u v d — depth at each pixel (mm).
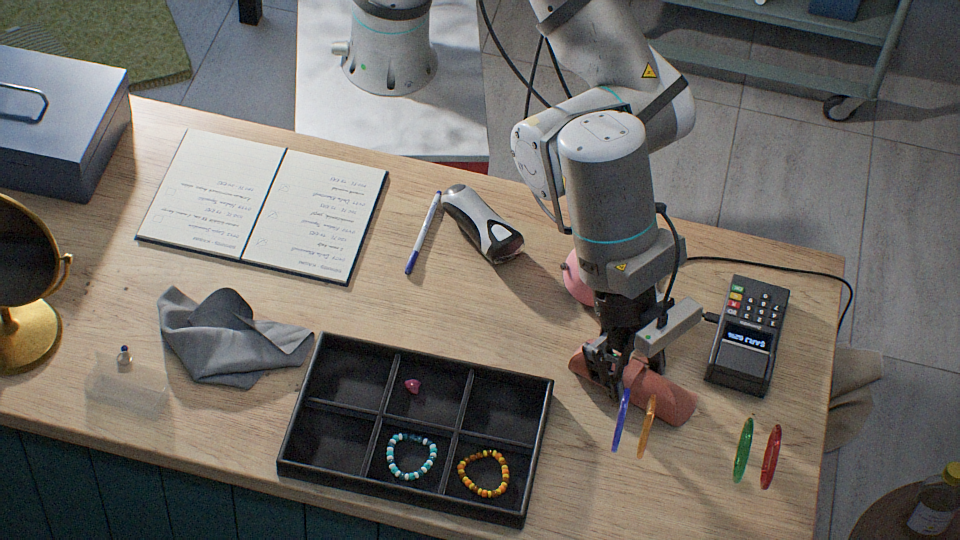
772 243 2035
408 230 2021
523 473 1784
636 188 1652
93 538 2075
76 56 3447
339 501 1764
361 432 1810
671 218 2055
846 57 3584
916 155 3392
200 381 1850
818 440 1841
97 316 1910
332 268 1966
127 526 2018
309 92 2419
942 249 3222
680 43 3590
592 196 1651
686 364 1903
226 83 3441
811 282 1995
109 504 1981
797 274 2003
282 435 1812
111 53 3458
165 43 3485
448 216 2040
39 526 2092
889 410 2956
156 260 1971
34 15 3525
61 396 1833
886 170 3359
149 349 1882
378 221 2029
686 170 3333
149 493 1926
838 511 2809
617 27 1747
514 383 1859
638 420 1847
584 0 1740
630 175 1639
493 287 1967
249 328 1901
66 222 2004
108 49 3465
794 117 3451
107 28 3507
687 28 3624
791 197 3296
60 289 1935
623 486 1788
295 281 1959
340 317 1926
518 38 3576
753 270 2004
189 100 3402
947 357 3043
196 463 1785
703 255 2016
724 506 1777
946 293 3146
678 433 1838
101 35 3493
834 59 3578
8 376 1848
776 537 1754
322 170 2073
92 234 1994
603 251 1691
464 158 2353
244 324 1901
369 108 2403
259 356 1858
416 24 2343
